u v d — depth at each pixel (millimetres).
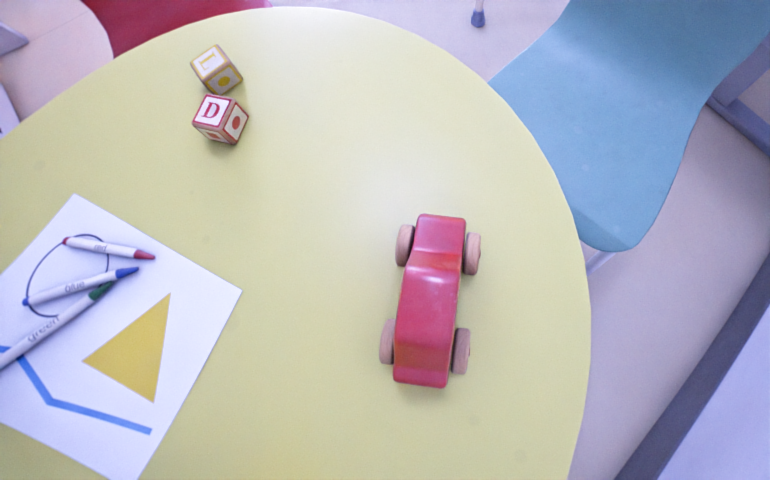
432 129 376
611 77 612
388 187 351
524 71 621
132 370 279
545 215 342
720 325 725
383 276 318
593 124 581
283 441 262
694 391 634
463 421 272
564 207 345
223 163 358
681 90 581
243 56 412
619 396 673
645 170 551
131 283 307
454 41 1017
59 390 273
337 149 366
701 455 517
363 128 376
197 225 332
